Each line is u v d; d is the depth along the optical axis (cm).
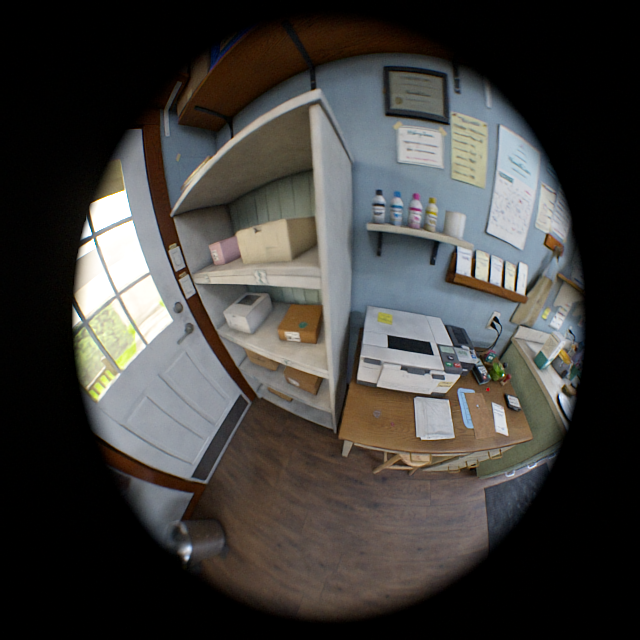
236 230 75.9
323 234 26.9
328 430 103.9
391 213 39.6
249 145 20.9
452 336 54.4
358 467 79.7
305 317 68.7
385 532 42.0
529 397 25.6
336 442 95.9
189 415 57.7
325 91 27.5
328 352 45.8
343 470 79.1
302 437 99.6
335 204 30.3
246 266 41.6
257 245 39.0
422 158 33.7
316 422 99.7
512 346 46.2
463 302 55.9
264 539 38.4
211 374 78.9
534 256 23.3
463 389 45.2
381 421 44.5
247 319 66.4
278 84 26.0
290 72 21.1
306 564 29.3
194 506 37.8
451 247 46.9
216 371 83.4
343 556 33.5
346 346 84.3
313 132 16.3
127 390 21.9
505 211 25.4
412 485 61.7
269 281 38.6
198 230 52.9
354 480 72.8
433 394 46.4
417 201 33.5
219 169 25.4
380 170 42.7
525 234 22.8
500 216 27.9
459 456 37.5
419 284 62.0
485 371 44.2
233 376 98.5
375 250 61.9
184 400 56.4
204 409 70.6
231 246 53.6
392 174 41.9
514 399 29.0
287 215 62.7
